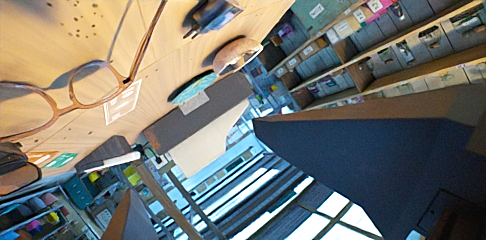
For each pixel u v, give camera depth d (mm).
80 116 259
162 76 366
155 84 379
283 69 2571
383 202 64
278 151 94
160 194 1367
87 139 364
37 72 134
